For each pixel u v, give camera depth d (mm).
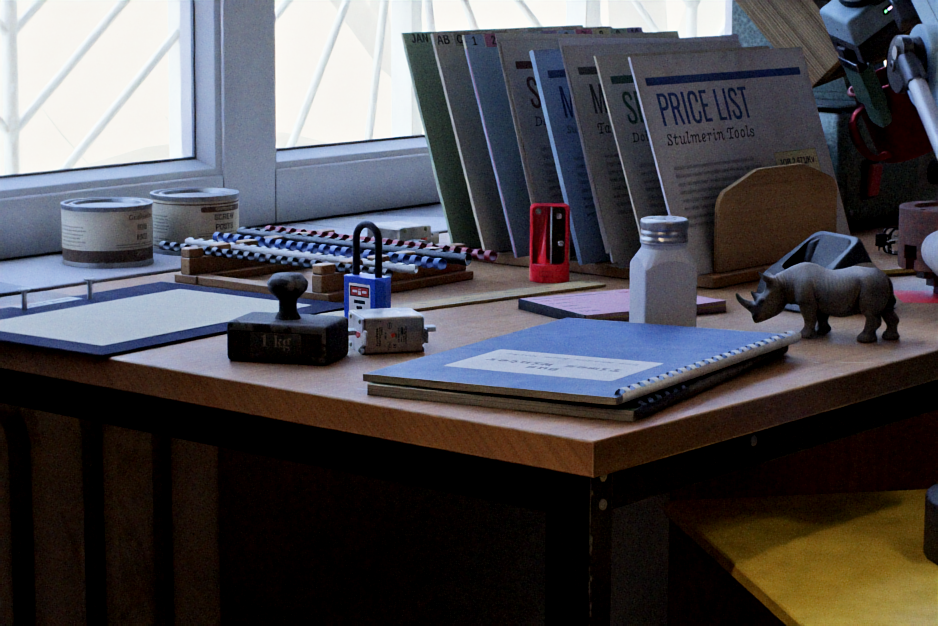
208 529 2515
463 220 2413
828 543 1817
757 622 2576
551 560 1650
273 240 2318
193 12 2608
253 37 2645
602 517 1634
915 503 1944
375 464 1750
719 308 2094
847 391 1810
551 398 1647
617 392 1634
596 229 2320
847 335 1979
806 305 1956
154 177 2560
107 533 2426
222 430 1849
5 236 2405
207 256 2264
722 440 1685
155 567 2579
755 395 1722
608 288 2233
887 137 2342
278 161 2705
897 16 2177
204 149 2630
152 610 2469
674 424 1636
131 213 2353
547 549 1652
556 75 2322
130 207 2351
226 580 2755
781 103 2404
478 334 1977
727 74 2344
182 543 2499
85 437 2484
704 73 2315
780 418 1741
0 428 2300
